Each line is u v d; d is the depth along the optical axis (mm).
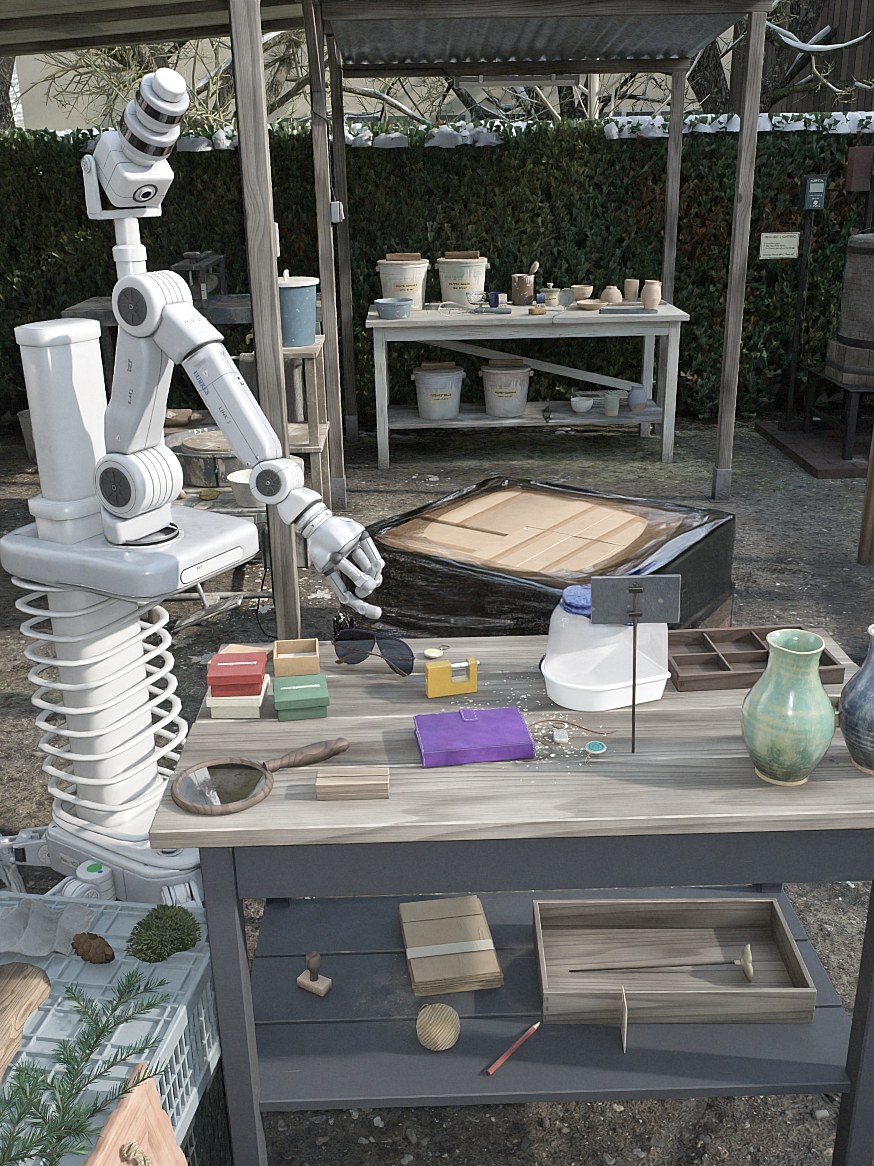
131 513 1894
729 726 1532
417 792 1386
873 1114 1538
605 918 1842
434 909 1871
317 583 4224
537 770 1431
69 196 6054
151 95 1758
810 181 5635
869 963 1467
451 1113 1866
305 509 1756
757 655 1710
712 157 6288
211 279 5803
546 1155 1785
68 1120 1290
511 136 6048
